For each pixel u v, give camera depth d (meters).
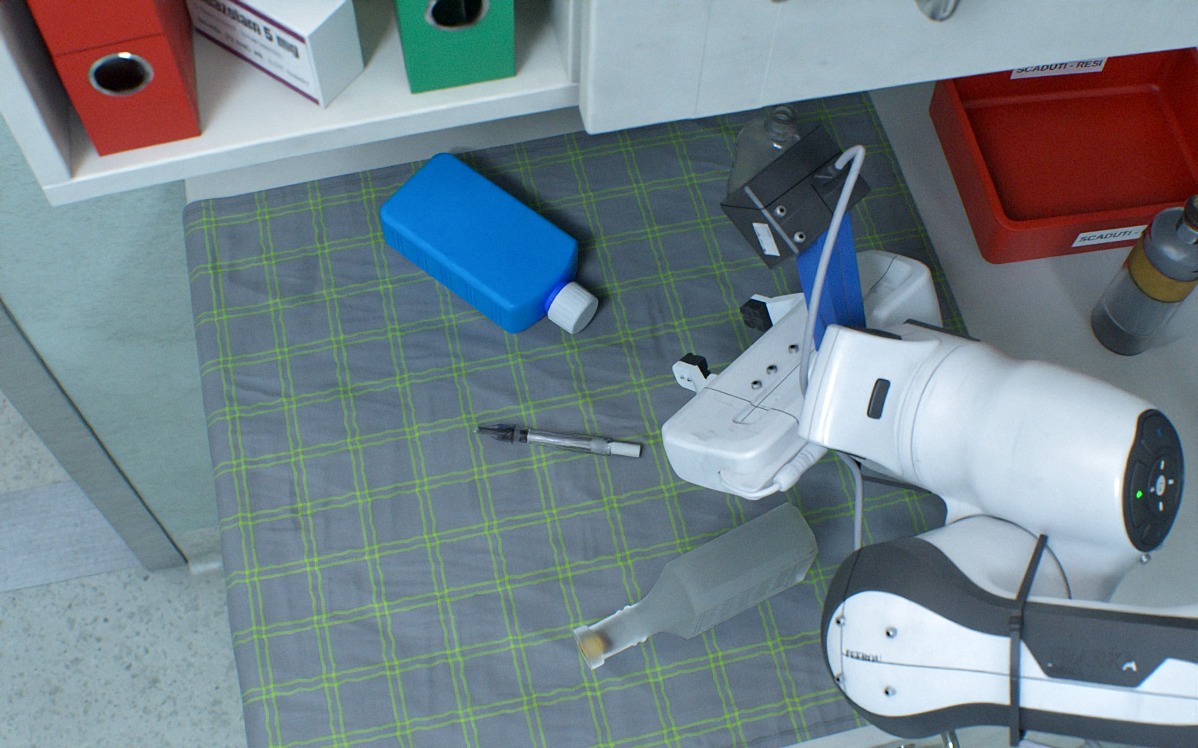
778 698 0.918
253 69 0.644
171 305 1.303
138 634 1.841
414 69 0.621
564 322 1.009
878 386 0.716
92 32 0.546
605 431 1.001
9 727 1.776
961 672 0.624
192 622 1.851
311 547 0.959
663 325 1.041
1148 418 0.654
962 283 1.063
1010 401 0.681
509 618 0.939
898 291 0.813
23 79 0.548
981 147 1.118
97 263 1.210
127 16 0.544
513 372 1.021
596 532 0.967
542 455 0.992
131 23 0.548
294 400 1.008
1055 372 0.686
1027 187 1.102
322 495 0.976
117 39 0.554
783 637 0.936
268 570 0.950
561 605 0.944
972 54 0.650
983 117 1.132
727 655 0.930
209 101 0.636
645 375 1.022
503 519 0.970
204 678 1.817
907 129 1.128
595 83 0.609
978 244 1.070
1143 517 0.642
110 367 1.378
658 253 1.068
